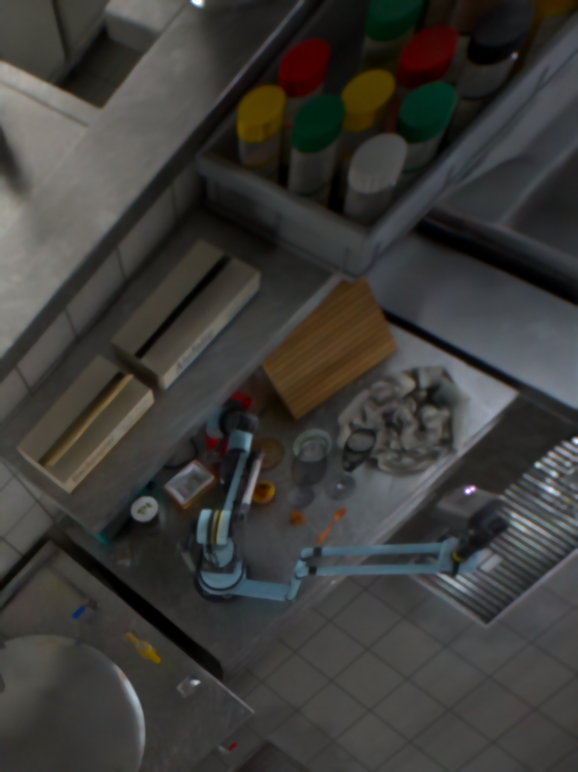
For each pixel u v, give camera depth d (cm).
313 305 96.2
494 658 195.6
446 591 203.1
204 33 89.4
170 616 144.6
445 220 126.7
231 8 87.8
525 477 196.6
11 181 108.0
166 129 90.4
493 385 124.2
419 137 76.1
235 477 103.4
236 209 96.2
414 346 130.1
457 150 78.7
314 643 215.4
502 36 72.3
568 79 118.7
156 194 93.5
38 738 148.0
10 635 159.5
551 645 190.5
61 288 95.0
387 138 76.0
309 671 215.3
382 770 204.6
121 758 142.5
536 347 121.6
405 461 126.6
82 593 149.4
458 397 119.2
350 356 130.1
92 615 151.7
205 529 94.7
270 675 219.9
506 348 123.5
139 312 98.7
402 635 205.6
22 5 228.5
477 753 195.3
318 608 215.9
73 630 153.2
